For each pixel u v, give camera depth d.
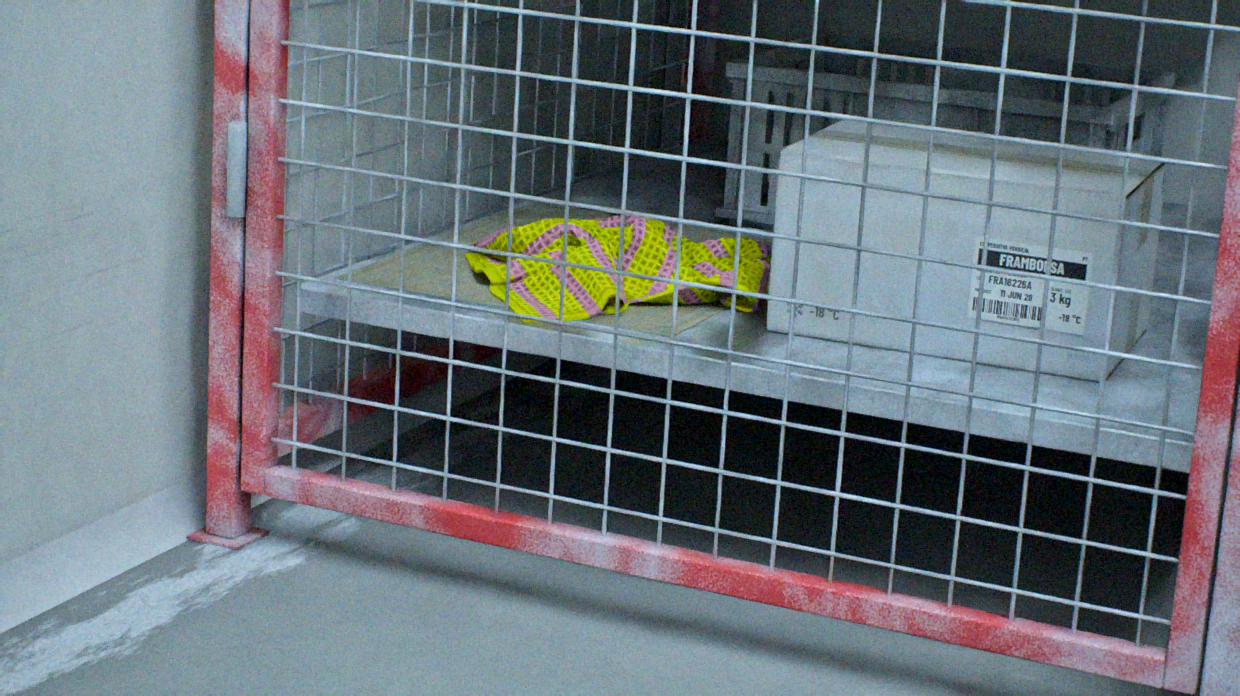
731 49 3.126
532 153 2.833
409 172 2.575
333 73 2.403
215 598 2.101
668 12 3.122
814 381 2.060
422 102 2.576
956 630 1.960
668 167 2.882
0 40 1.934
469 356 2.600
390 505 2.153
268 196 2.136
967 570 2.279
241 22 2.108
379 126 2.502
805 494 2.463
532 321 2.173
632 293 2.273
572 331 2.152
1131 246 2.106
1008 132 2.463
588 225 2.311
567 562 2.237
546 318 2.064
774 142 2.563
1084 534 1.912
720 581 2.036
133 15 2.089
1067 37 2.948
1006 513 2.443
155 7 2.116
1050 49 2.959
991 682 2.026
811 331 2.177
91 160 2.068
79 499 2.131
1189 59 2.894
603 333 2.152
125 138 2.107
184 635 2.019
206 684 1.927
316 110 2.385
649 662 2.024
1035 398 1.905
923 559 2.301
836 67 2.817
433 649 2.023
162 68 2.140
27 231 2.005
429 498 2.152
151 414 2.211
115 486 2.178
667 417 2.039
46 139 2.008
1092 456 1.896
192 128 2.197
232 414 2.198
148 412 2.206
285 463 2.420
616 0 2.975
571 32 2.875
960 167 2.127
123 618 2.046
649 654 2.040
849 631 2.116
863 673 2.028
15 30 1.949
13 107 1.962
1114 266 1.857
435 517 2.136
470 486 2.425
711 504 2.416
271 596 2.113
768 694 1.975
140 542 2.199
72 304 2.077
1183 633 1.883
